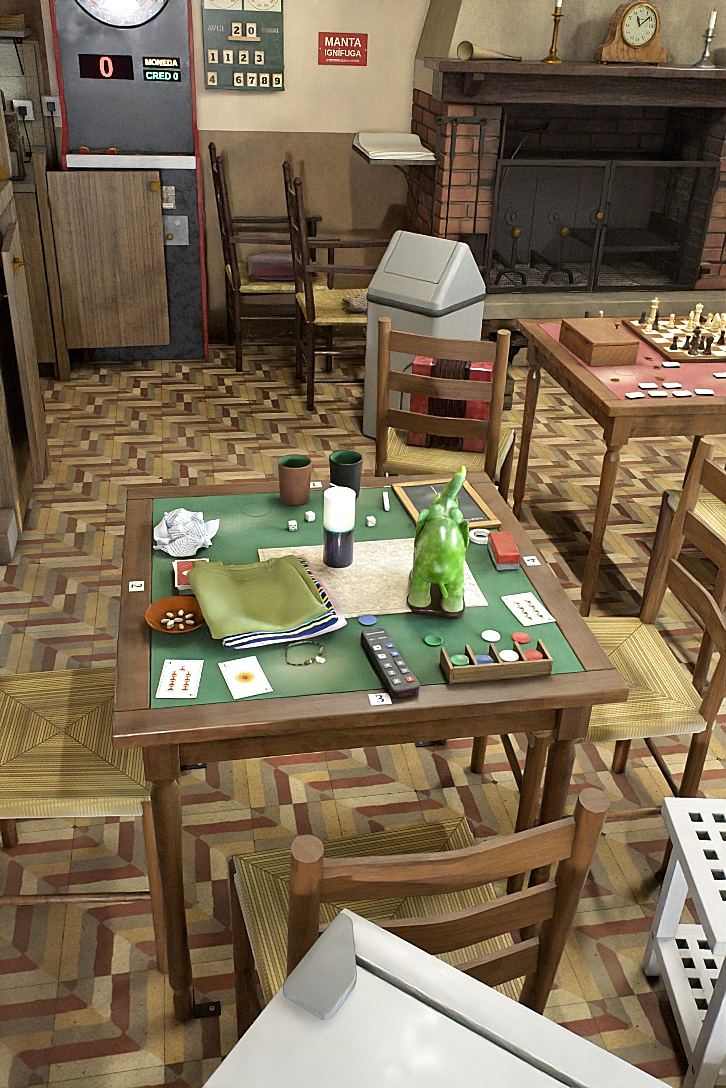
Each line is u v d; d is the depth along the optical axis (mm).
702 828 1671
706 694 1914
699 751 1966
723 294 4888
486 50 4177
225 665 1545
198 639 1606
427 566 1629
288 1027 890
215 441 4111
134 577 1764
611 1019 1847
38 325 4505
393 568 1819
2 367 3196
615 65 4195
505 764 2447
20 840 2174
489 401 2727
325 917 1480
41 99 4563
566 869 1150
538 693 1514
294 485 2006
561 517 3625
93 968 1900
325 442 4145
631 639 2154
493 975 1240
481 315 4015
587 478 3931
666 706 1952
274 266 4729
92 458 3918
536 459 4074
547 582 1803
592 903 2082
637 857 2198
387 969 947
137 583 1745
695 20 4414
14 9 4400
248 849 2176
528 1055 881
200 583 1673
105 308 4531
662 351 2982
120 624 1634
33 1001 1835
